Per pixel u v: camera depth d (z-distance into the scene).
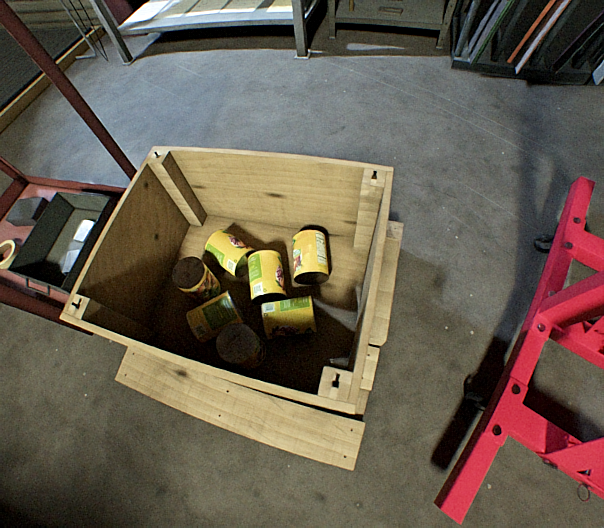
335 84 1.287
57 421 0.784
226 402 0.648
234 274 0.667
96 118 0.609
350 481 0.647
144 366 0.705
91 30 1.972
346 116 1.176
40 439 0.765
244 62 1.477
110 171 1.226
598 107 1.062
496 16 1.019
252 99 1.305
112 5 1.749
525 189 0.930
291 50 1.479
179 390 0.671
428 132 1.091
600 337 0.569
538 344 0.603
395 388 0.729
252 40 1.593
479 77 1.225
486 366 0.715
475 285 0.813
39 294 0.826
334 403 0.352
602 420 0.617
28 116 1.619
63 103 1.613
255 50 1.527
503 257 0.837
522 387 0.568
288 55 1.457
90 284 0.498
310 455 0.581
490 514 0.573
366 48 1.415
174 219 0.721
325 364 0.605
